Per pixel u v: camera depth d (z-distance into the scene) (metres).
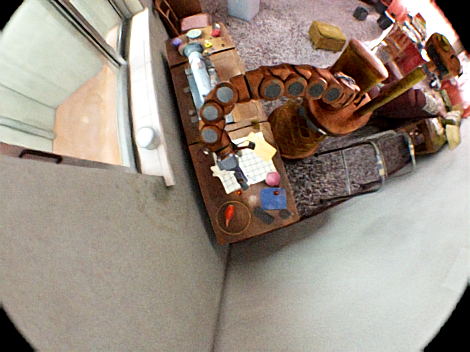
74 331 0.063
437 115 0.557
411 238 0.403
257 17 1.765
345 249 0.694
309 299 0.473
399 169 1.402
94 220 0.212
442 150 0.842
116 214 0.276
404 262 0.325
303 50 1.675
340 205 1.393
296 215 0.802
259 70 0.406
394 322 0.135
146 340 0.168
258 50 1.704
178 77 0.906
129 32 0.667
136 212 0.348
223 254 1.087
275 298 0.563
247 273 0.867
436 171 0.663
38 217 0.104
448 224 0.220
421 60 0.908
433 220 0.347
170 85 1.057
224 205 0.829
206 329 0.387
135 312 0.195
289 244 1.070
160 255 0.375
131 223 0.314
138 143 0.530
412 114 0.804
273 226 0.805
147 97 0.603
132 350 0.123
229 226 0.819
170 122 0.846
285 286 0.625
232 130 0.860
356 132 1.553
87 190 0.217
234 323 0.469
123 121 0.543
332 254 0.715
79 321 0.084
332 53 1.653
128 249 0.271
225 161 0.538
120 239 0.260
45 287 0.068
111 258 0.216
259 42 1.715
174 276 0.392
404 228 0.507
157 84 0.765
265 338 0.349
